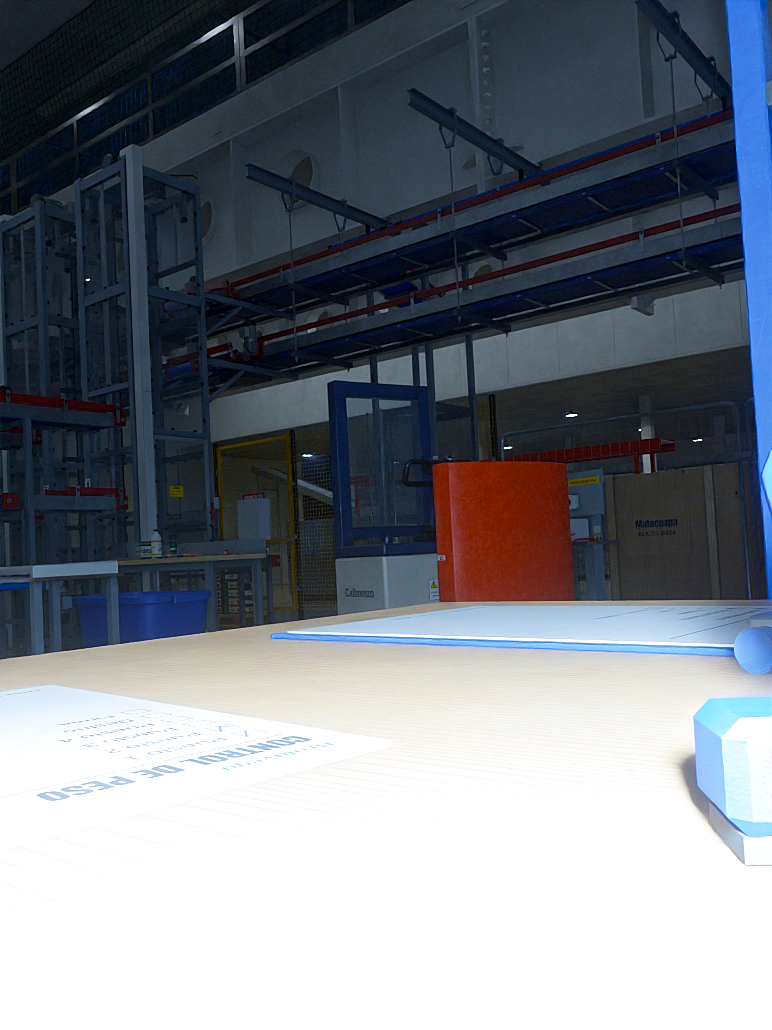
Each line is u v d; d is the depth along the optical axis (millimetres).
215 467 12231
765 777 133
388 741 233
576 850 147
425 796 184
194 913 129
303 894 134
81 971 112
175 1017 99
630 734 233
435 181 9855
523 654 417
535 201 7172
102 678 408
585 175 6897
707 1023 93
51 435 9000
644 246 6590
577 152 8563
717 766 140
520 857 145
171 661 465
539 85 9041
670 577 8239
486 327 8132
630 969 105
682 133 6436
